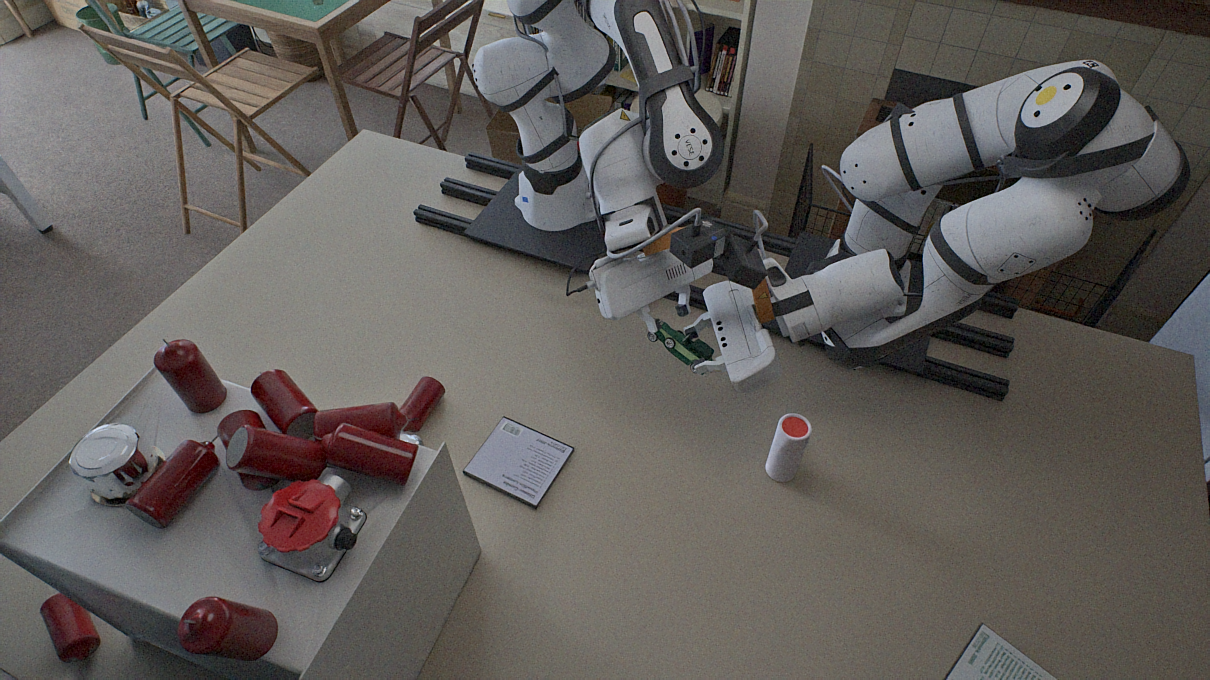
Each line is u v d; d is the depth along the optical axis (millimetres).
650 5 914
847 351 1104
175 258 2743
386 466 801
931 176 1063
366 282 1488
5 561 1103
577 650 1010
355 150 1790
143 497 776
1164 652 1000
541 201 1491
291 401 857
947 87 2116
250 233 1591
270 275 1505
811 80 2277
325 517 754
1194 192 2010
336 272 1508
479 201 1638
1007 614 1036
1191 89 1845
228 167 3114
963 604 1046
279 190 3007
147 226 2866
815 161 2471
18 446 1238
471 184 1647
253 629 682
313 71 2704
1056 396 1283
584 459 1210
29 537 801
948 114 1012
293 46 3405
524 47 1264
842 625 1028
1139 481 1172
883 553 1097
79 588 841
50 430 1259
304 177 3063
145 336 1398
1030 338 1372
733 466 1198
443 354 1361
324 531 746
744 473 1189
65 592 908
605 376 1323
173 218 2897
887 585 1065
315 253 1547
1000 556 1092
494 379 1321
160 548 791
